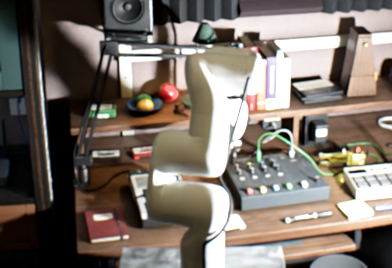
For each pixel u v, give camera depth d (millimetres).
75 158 2109
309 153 2317
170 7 2386
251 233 1863
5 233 2052
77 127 2202
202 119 1450
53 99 2413
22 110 2382
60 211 2527
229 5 2397
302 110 2316
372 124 2523
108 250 1794
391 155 2281
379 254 2419
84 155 2122
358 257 2619
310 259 2766
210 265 1438
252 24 2471
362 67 2382
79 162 2114
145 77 2451
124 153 2338
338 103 2361
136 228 1894
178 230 1884
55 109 2424
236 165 2118
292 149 2185
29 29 1900
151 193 1431
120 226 1884
